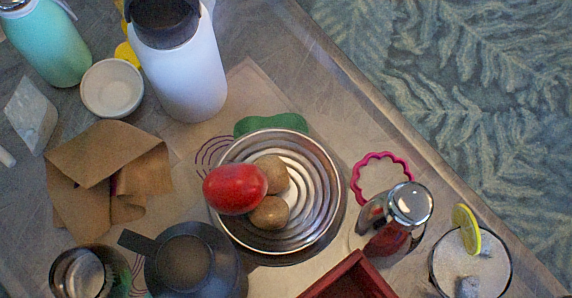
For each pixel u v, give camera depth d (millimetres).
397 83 1948
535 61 1966
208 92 876
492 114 1926
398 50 1972
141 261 907
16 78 970
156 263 637
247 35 988
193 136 949
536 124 1919
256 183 835
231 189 829
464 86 1946
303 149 922
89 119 956
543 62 1965
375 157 940
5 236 915
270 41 985
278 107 960
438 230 919
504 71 1958
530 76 1954
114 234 915
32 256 909
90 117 956
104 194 900
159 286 668
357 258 769
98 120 955
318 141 943
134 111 959
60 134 950
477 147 1902
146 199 919
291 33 989
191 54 768
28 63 976
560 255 1830
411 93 1940
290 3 990
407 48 1974
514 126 1918
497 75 1955
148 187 919
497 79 1952
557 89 1945
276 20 994
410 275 905
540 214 1857
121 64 949
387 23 1993
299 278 903
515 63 1964
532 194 1870
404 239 718
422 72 1956
